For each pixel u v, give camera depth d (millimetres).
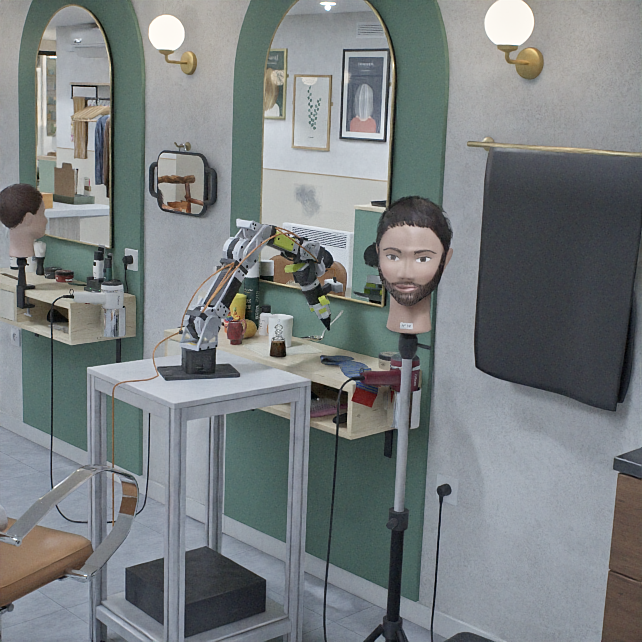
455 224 3204
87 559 2841
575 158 2785
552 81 2913
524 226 2912
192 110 4033
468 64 3106
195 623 3029
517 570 3176
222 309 3055
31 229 4357
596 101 2824
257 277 3770
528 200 2893
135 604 3189
